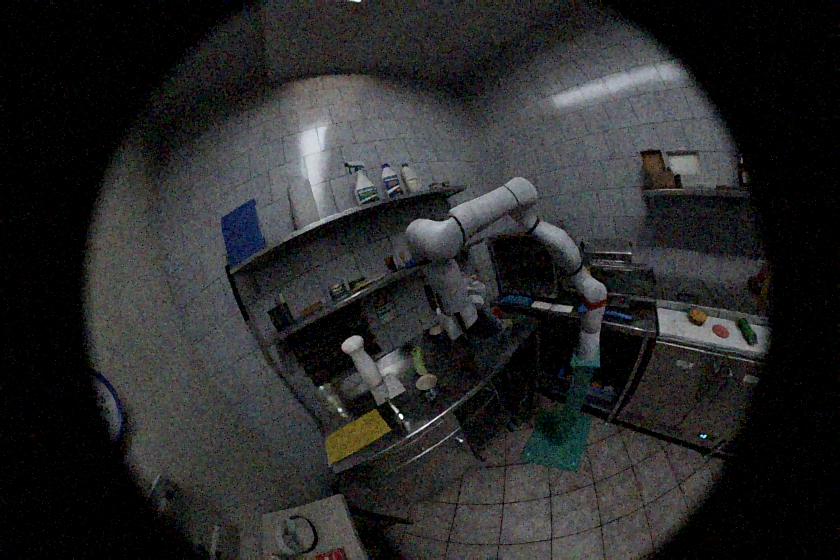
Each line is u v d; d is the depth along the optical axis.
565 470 0.580
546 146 0.889
